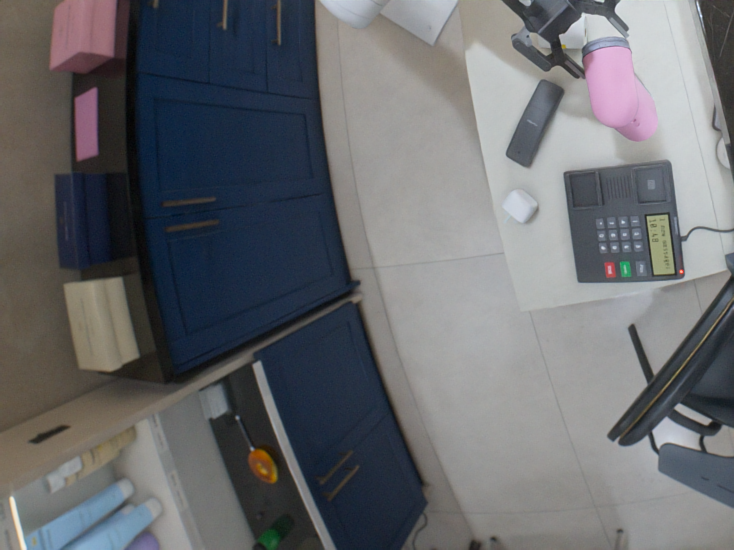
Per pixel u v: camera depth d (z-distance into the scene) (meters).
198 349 0.622
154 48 0.742
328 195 1.418
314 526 0.643
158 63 0.749
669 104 0.770
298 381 0.875
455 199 1.457
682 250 0.720
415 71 1.547
